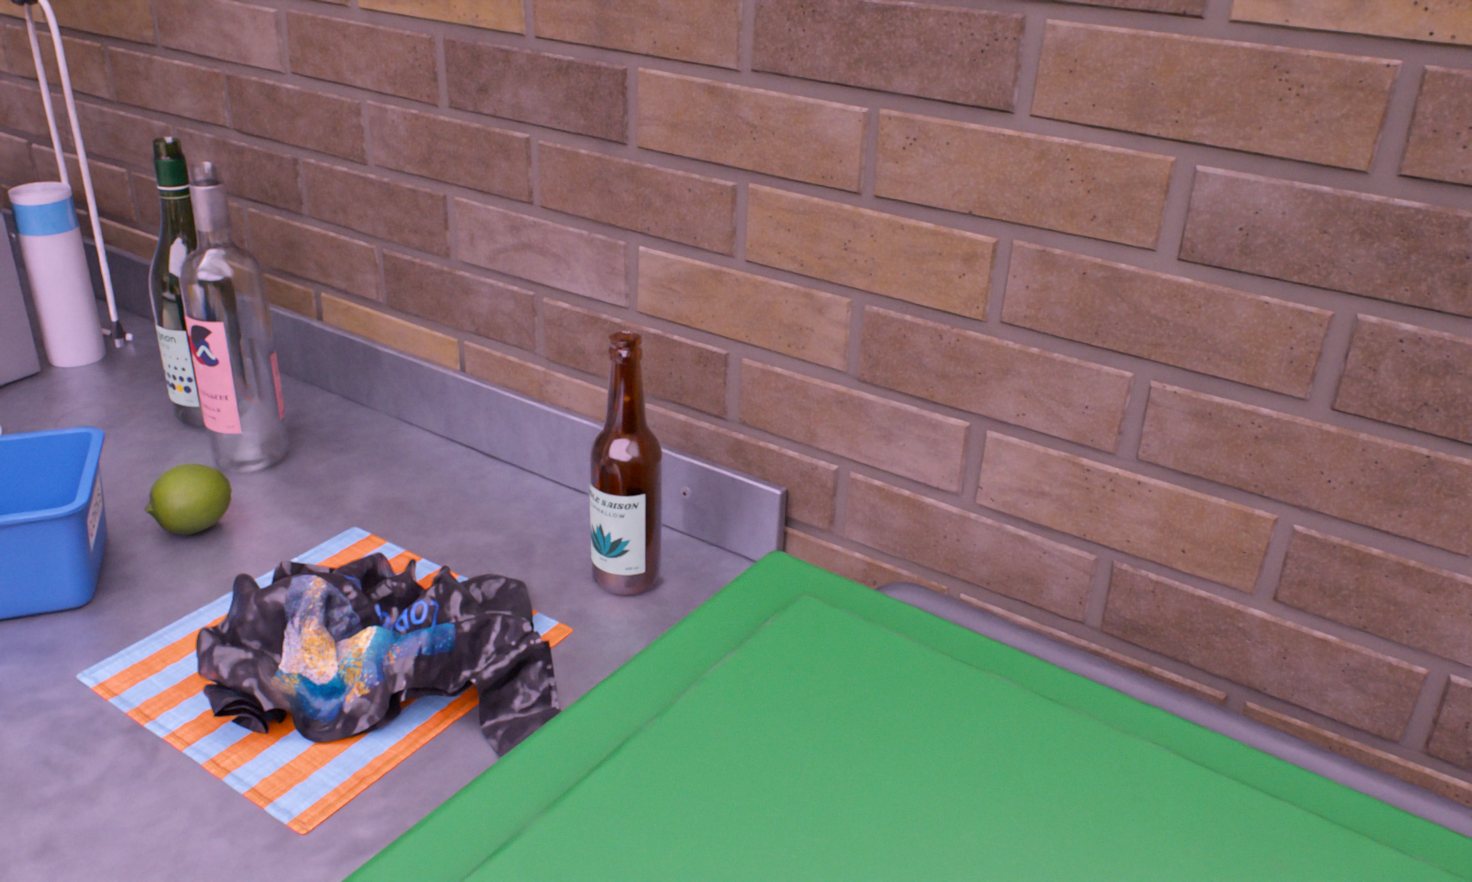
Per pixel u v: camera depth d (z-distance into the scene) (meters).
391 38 1.116
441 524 1.106
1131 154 0.773
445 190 1.153
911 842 0.516
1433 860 0.541
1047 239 0.829
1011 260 0.846
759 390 1.016
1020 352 0.866
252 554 1.051
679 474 1.082
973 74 0.812
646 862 0.501
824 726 0.581
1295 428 0.775
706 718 0.583
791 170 0.921
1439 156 0.676
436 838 0.532
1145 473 0.850
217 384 1.129
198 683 0.893
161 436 1.240
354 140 1.197
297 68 1.206
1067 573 0.911
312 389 1.352
